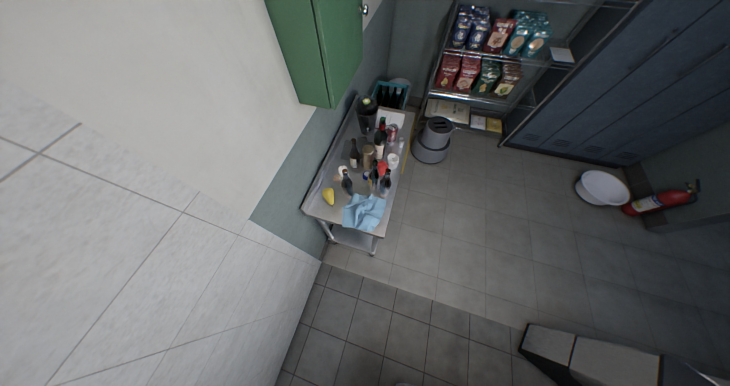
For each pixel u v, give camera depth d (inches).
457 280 62.30
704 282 60.56
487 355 53.24
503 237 68.55
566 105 65.12
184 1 12.38
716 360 51.76
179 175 14.81
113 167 11.23
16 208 8.61
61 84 8.89
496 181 79.53
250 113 19.84
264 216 26.90
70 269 10.65
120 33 10.18
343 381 51.32
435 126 74.08
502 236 68.73
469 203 75.09
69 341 11.36
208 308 21.29
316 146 37.39
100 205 11.13
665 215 65.04
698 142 62.14
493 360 52.72
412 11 69.29
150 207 13.53
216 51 15.05
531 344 50.83
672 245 66.05
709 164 58.78
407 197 76.89
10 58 7.64
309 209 39.11
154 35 11.45
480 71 67.92
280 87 23.17
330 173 43.19
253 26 17.58
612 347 36.48
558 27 61.82
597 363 36.86
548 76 69.89
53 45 8.45
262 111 21.38
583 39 58.50
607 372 34.87
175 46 12.53
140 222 13.19
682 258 64.02
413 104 101.52
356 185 41.57
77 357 11.89
